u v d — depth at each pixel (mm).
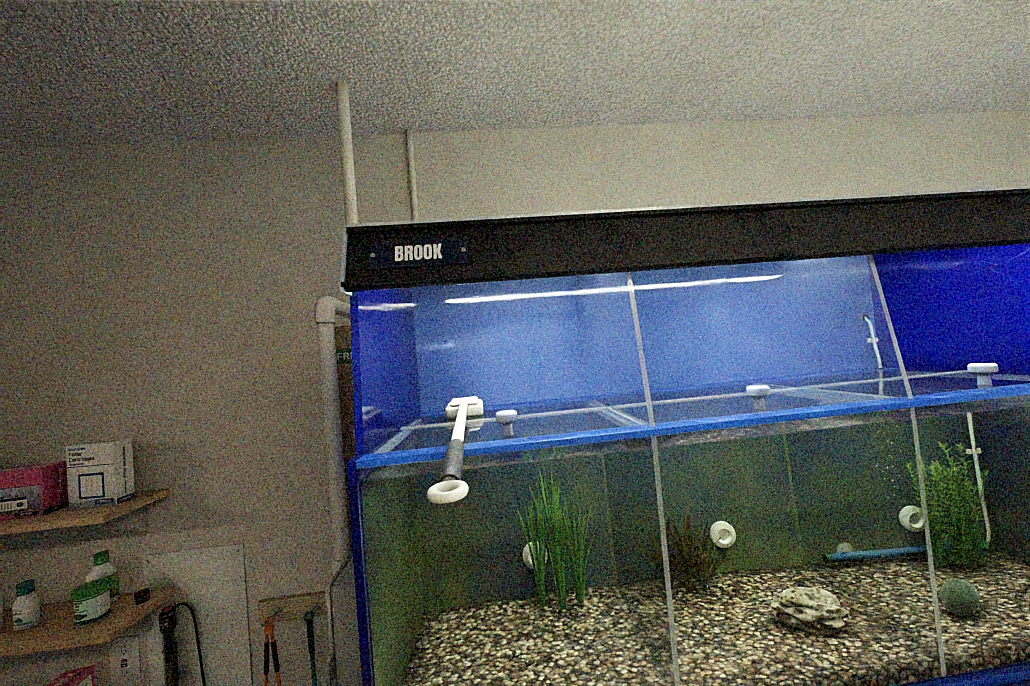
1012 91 1332
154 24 808
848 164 1396
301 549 1190
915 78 1213
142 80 952
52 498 1031
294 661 1176
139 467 1160
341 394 833
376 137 1257
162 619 1099
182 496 1167
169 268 1188
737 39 989
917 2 923
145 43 850
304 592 1186
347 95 1022
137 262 1181
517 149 1295
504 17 864
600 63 1030
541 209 1294
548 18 877
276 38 867
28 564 1125
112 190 1183
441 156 1272
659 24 921
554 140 1307
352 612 486
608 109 1234
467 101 1136
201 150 1209
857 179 1397
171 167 1200
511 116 1226
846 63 1116
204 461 1176
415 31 880
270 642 1110
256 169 1221
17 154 1164
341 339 837
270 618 1113
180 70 932
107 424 1157
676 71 1087
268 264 1213
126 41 841
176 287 1188
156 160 1197
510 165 1291
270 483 1189
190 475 1171
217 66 930
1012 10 973
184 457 1171
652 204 1328
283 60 929
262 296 1208
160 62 904
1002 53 1132
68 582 1132
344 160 1003
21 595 1009
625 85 1127
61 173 1172
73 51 854
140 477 1159
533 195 1294
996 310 588
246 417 1191
